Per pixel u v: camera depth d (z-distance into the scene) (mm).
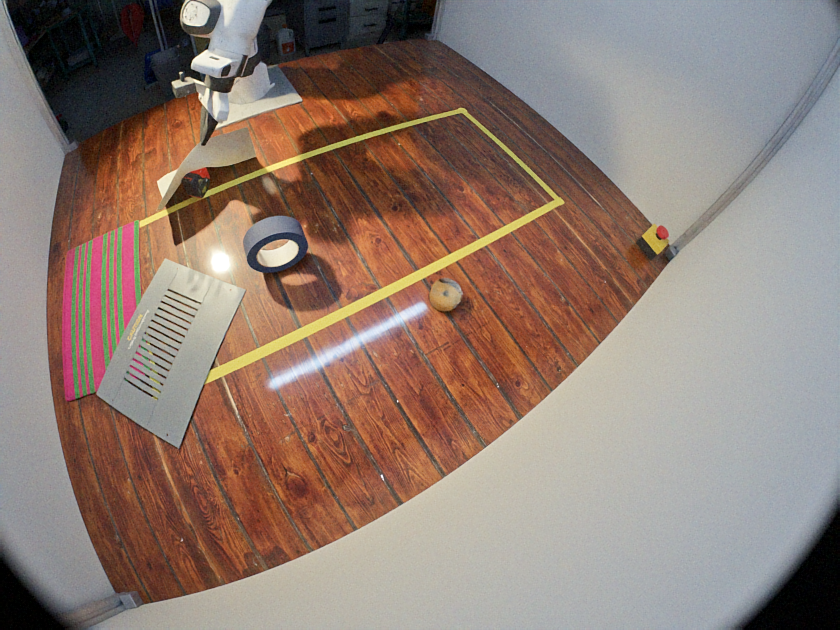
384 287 643
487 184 836
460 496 326
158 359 492
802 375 75
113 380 447
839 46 179
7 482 171
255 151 808
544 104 1041
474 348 596
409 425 508
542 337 621
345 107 949
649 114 732
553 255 737
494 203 802
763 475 59
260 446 454
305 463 452
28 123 514
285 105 922
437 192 797
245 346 543
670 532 78
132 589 244
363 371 550
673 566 59
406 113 964
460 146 907
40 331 434
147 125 837
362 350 570
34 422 306
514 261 714
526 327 630
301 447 465
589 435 253
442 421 517
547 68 960
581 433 272
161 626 153
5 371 283
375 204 753
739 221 396
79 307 505
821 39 222
